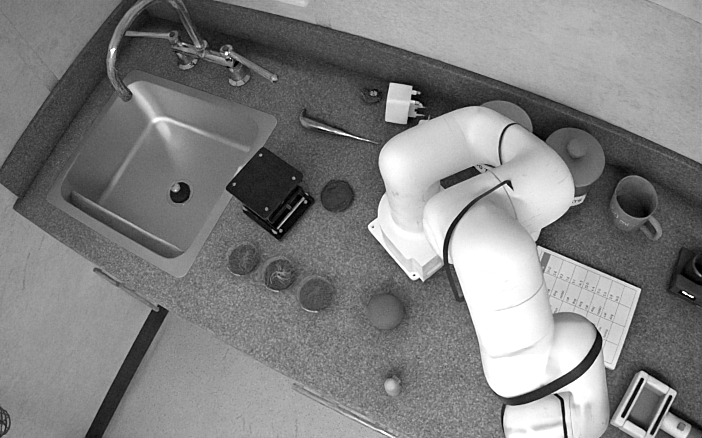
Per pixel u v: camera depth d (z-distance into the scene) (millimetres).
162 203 1293
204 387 1878
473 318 539
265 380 1858
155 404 1877
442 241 572
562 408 563
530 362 524
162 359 1939
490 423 855
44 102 1156
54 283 1415
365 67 1128
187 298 1021
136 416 1868
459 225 527
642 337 862
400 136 760
